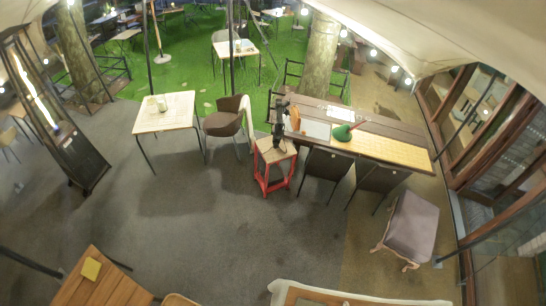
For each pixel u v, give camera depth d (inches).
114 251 73.83
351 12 59.24
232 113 112.85
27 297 46.89
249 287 71.22
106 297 40.46
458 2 12.71
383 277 73.05
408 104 163.04
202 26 267.30
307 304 40.98
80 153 82.85
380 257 79.36
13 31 37.61
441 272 71.06
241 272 75.14
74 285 40.01
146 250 76.80
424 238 65.53
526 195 46.74
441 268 72.24
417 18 29.47
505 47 13.75
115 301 40.35
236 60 194.11
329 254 81.23
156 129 85.48
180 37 237.73
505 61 18.10
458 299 60.35
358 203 98.42
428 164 78.29
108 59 200.78
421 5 20.70
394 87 180.87
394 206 84.65
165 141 119.82
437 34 33.91
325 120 93.52
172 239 81.80
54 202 83.42
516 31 9.03
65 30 103.73
